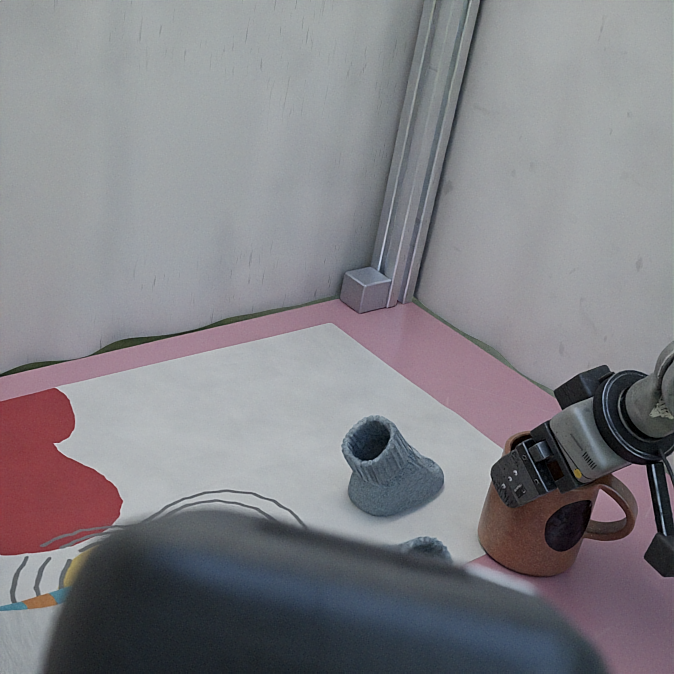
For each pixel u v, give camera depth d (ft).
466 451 3.562
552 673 0.489
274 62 3.625
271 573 0.504
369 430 3.216
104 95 3.262
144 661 0.496
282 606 0.496
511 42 3.810
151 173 3.537
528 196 3.911
